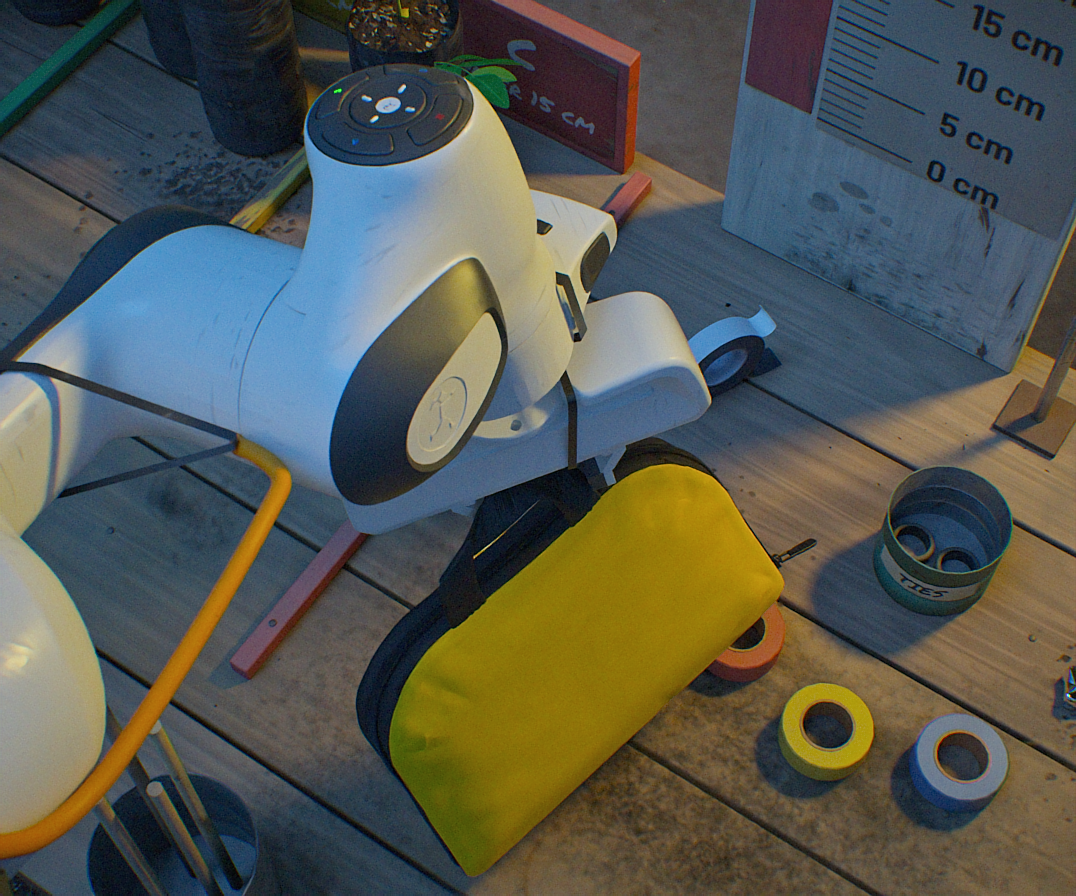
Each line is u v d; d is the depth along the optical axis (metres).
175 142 1.461
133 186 1.436
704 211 1.418
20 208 1.425
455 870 1.132
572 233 0.840
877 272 1.332
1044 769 1.165
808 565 1.247
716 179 2.463
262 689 1.200
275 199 1.409
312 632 1.222
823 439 1.303
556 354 0.814
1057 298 2.350
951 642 1.215
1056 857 1.134
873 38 1.149
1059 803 1.153
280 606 1.215
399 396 0.683
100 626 1.226
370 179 0.684
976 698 1.192
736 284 1.379
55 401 0.686
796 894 1.121
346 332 0.682
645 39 2.607
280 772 1.172
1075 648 1.212
